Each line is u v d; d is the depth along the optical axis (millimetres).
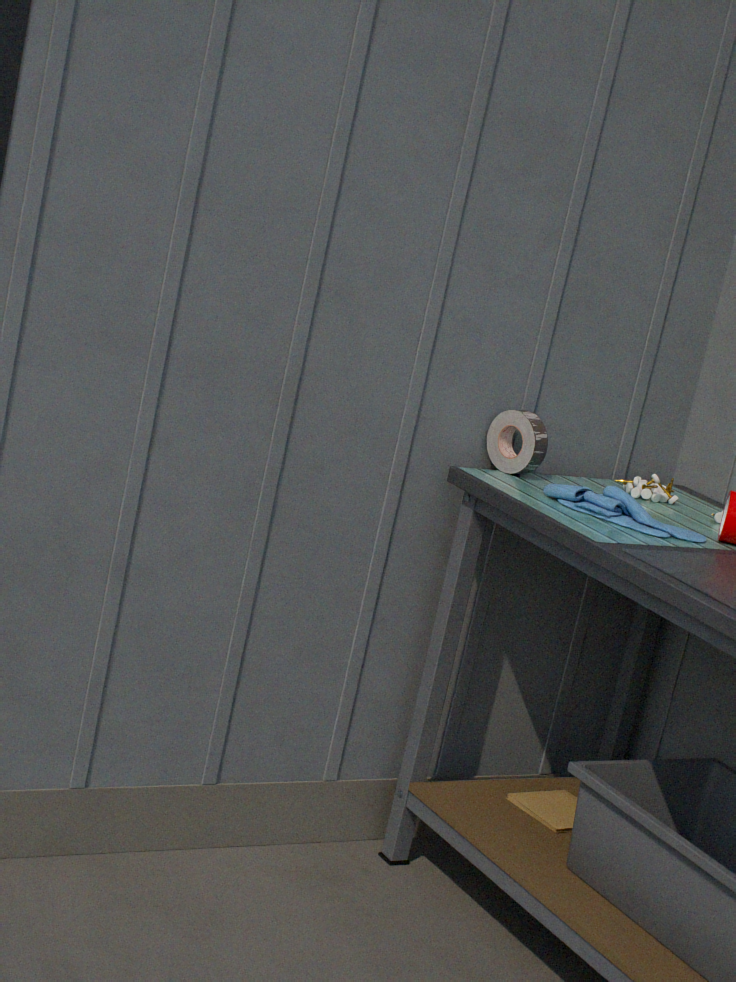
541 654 4164
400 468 3798
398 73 3520
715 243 4053
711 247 4051
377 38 3474
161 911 3527
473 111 3623
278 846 3931
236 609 3703
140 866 3696
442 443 3842
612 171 3850
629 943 3368
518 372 3886
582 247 3871
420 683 3902
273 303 3535
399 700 3995
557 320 3896
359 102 3496
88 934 3378
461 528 3807
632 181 3884
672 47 3830
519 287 3819
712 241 4047
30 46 3141
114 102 3248
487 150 3676
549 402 3953
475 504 3776
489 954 3645
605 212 3873
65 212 3265
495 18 3584
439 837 4163
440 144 3616
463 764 4146
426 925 3711
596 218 3866
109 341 3384
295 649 3812
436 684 3871
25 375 3321
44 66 3164
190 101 3321
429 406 3796
